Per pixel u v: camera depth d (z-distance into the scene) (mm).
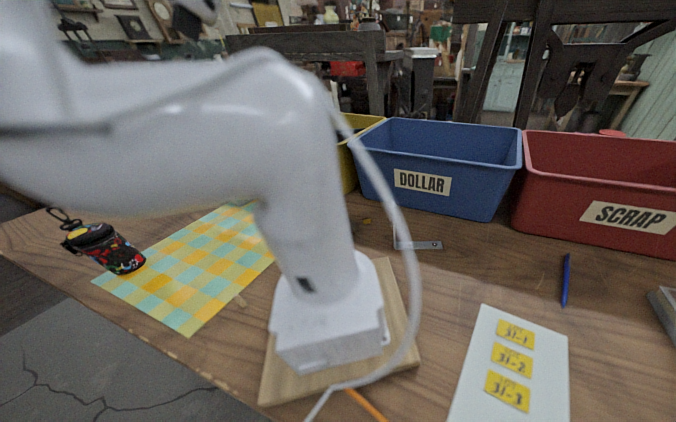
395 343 294
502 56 4302
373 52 687
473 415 249
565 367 284
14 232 510
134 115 101
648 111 2236
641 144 498
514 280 389
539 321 332
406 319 318
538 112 4532
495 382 271
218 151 122
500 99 4622
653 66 2351
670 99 1987
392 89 3150
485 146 614
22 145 97
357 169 533
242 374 285
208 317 343
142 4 4074
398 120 659
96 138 104
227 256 441
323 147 150
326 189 166
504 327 323
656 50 2378
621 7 726
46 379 1075
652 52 2442
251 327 332
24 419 961
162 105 104
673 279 385
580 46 809
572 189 382
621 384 271
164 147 114
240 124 121
